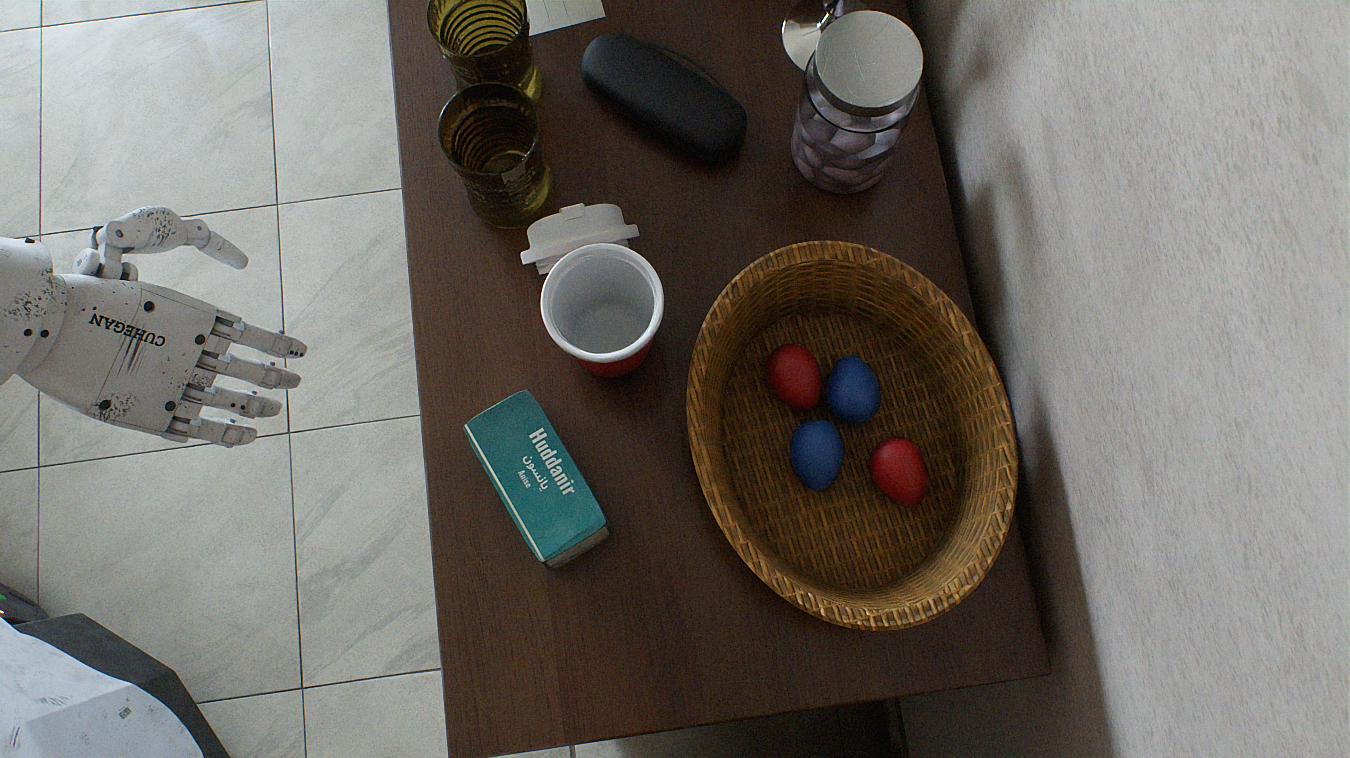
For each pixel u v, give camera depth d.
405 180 0.961
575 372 0.917
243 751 1.660
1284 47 0.484
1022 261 0.845
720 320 0.845
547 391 0.913
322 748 1.661
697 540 0.882
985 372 0.834
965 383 0.859
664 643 0.862
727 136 0.931
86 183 1.892
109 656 1.568
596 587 0.873
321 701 1.678
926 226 0.949
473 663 0.859
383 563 1.730
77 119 1.922
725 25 0.998
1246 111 0.520
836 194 0.956
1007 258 0.878
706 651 0.860
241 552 1.734
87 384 0.571
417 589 1.719
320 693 1.681
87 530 1.743
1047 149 0.766
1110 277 0.693
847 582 0.868
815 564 0.871
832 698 0.851
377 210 1.878
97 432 1.783
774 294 0.882
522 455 0.829
